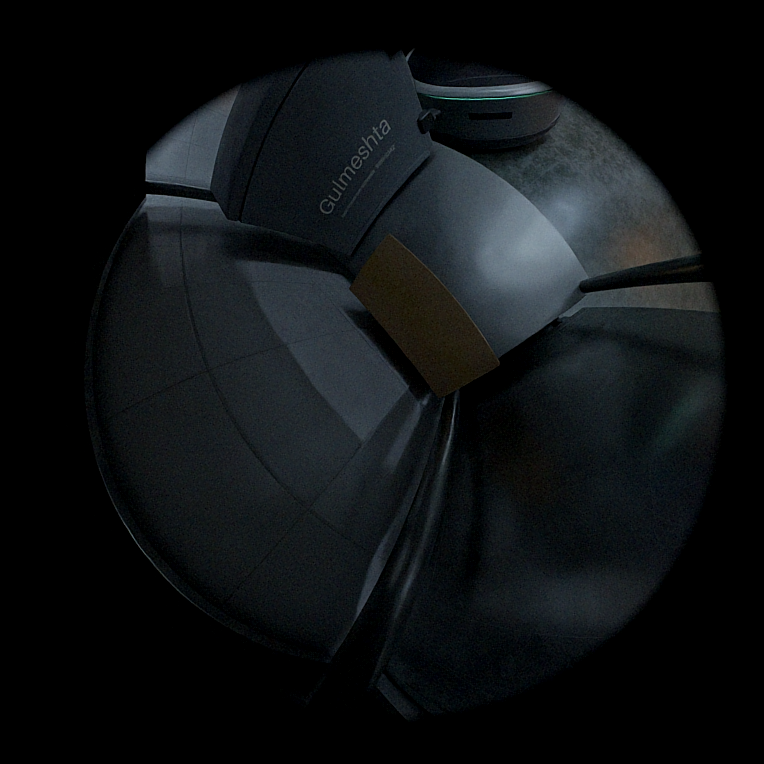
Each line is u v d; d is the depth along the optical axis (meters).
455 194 0.202
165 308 0.064
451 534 0.137
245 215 0.109
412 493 0.202
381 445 0.218
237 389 0.118
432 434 0.322
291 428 0.145
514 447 0.182
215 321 0.119
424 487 0.144
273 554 0.065
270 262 0.244
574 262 0.155
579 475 0.078
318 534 0.101
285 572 0.060
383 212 0.295
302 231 0.221
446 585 0.080
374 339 0.369
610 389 0.090
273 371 0.160
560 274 0.190
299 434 0.148
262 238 0.263
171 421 0.056
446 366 0.272
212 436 0.082
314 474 0.136
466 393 0.475
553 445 0.129
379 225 0.323
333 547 0.100
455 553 0.110
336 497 0.136
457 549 0.114
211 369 0.102
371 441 0.210
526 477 0.131
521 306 0.280
